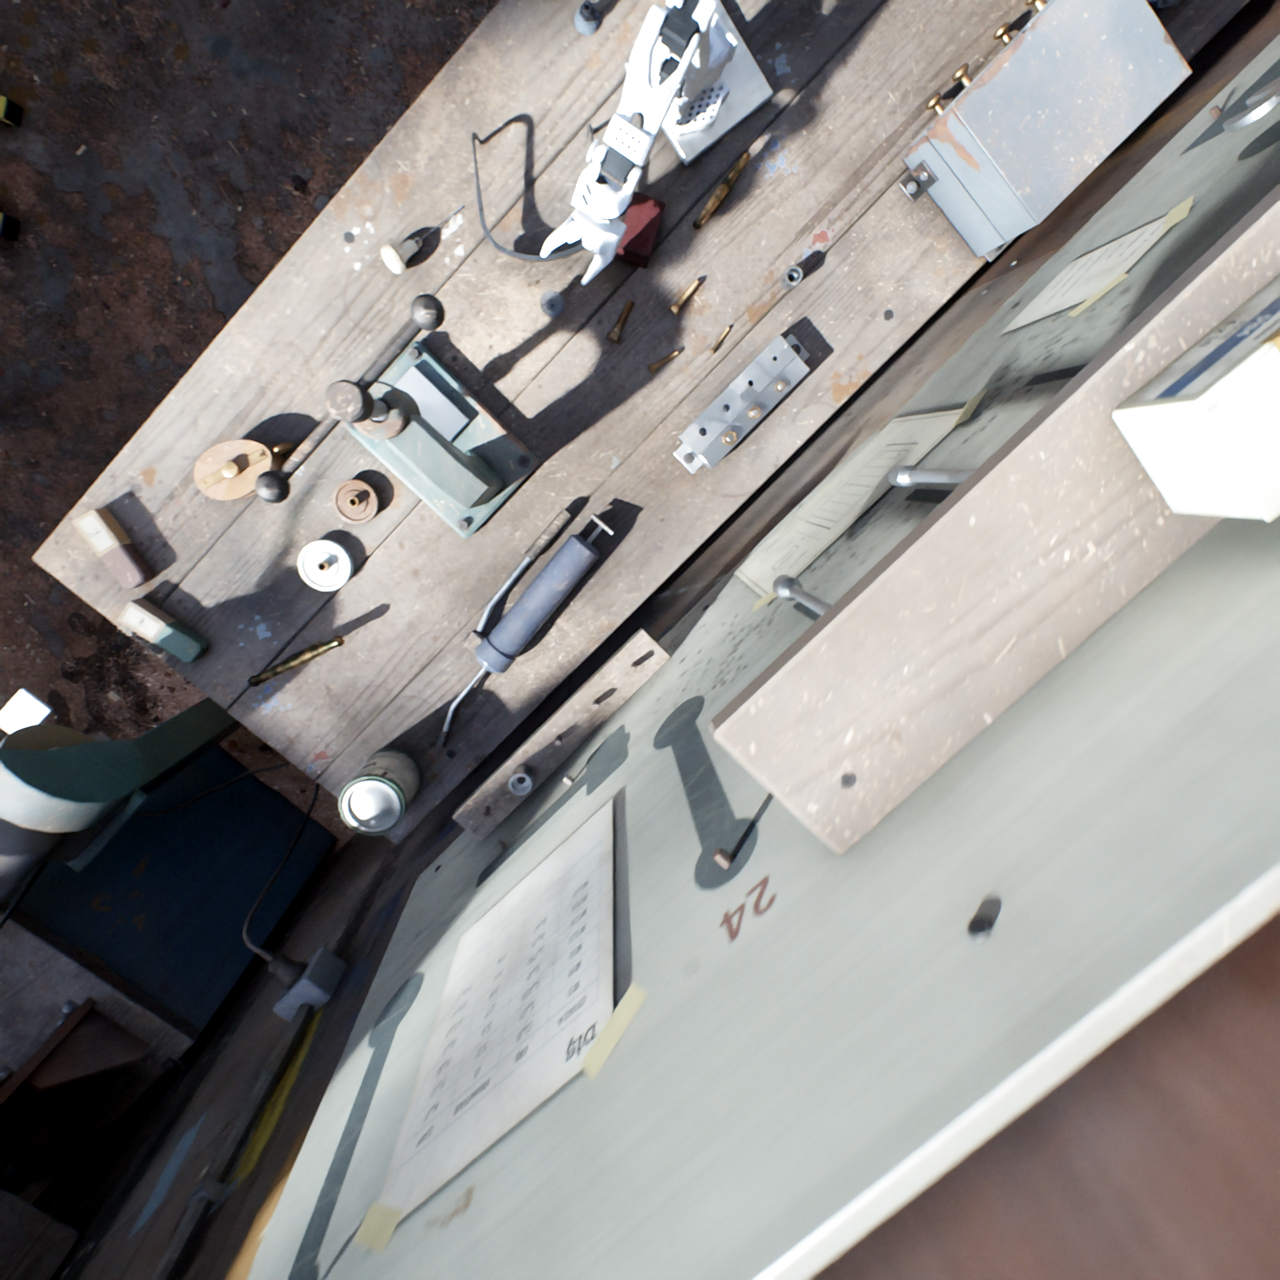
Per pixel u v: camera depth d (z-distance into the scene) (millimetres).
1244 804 218
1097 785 263
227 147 1682
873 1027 260
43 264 1718
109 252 1720
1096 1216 191
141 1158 1114
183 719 1491
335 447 1045
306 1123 685
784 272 1024
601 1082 355
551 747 841
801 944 319
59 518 1860
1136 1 839
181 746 1428
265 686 1125
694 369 1048
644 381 1048
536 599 1059
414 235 984
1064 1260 190
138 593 1079
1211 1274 168
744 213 1002
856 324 1046
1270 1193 170
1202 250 535
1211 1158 183
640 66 745
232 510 1058
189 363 1789
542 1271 295
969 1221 213
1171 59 856
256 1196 647
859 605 312
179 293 1750
